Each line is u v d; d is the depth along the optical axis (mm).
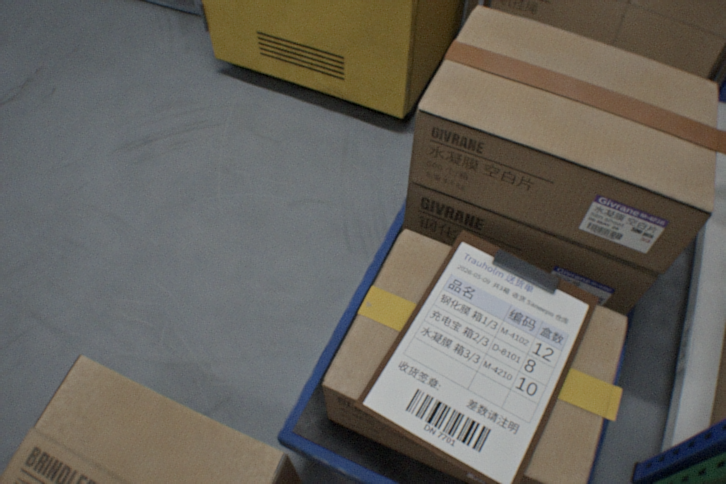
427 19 1224
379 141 1411
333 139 1414
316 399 884
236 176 1348
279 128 1435
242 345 1113
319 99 1493
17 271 1200
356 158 1379
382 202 1307
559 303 782
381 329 767
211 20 1378
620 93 751
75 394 781
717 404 879
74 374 798
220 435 754
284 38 1321
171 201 1307
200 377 1075
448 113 721
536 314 772
